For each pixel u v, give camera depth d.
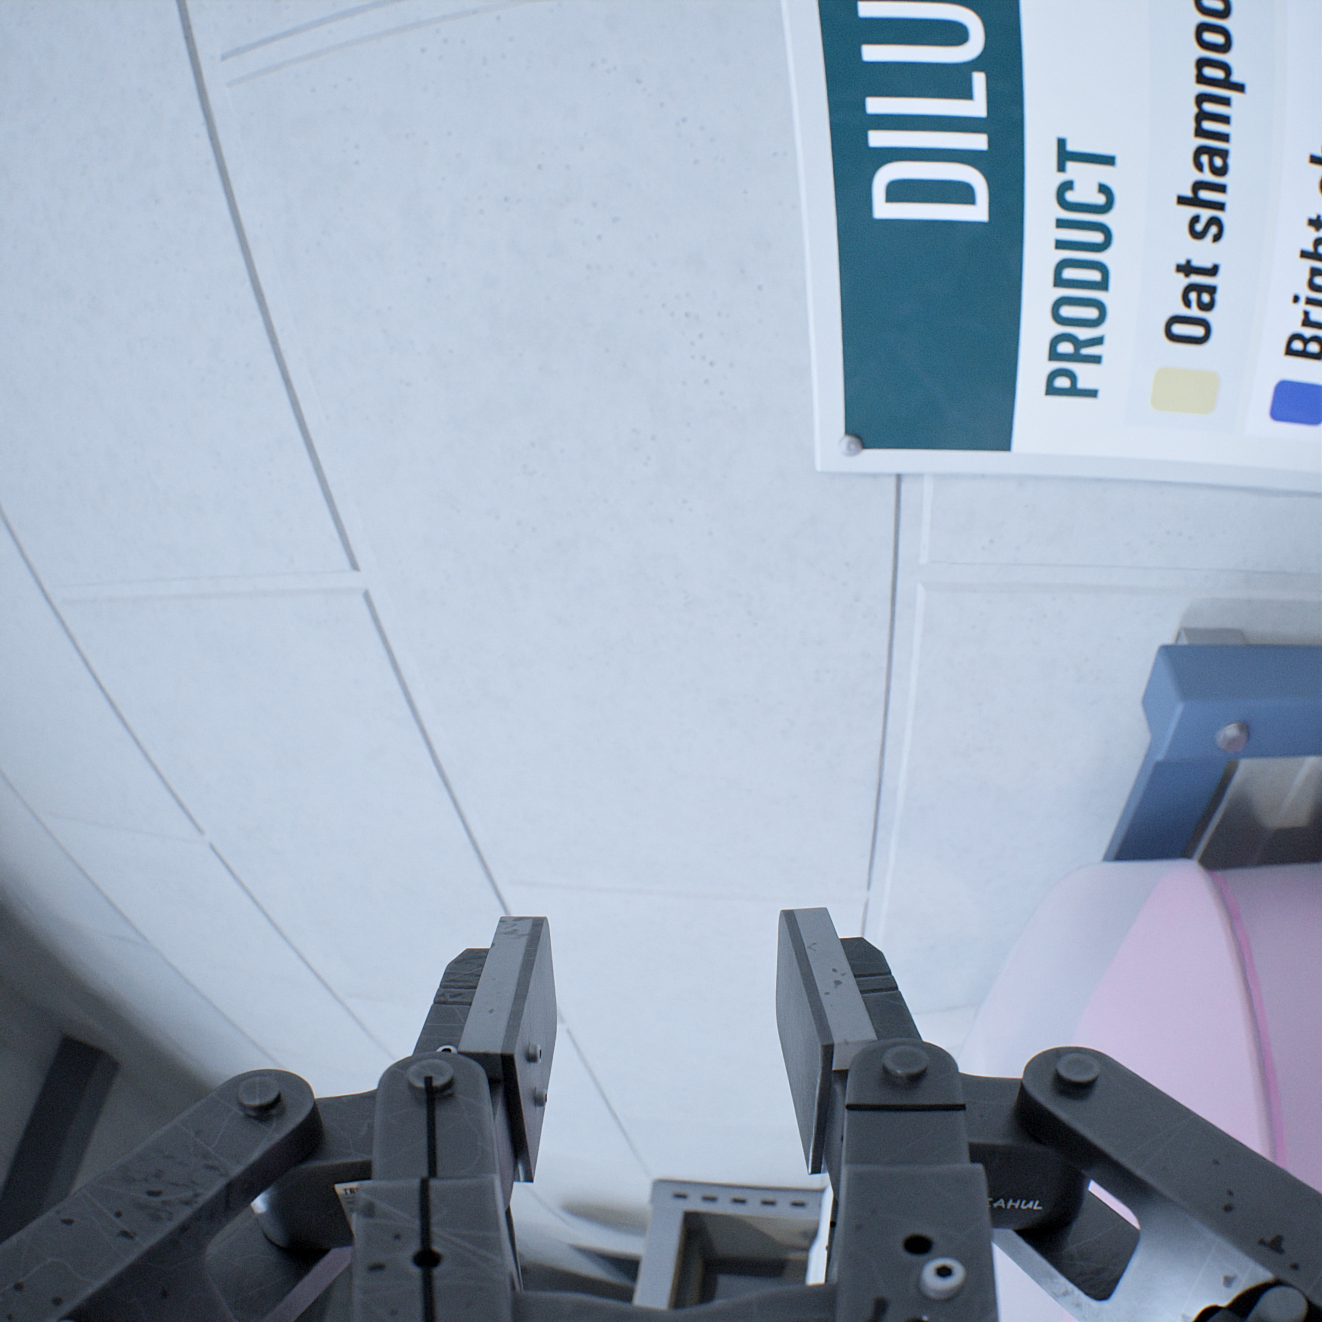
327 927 0.623
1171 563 0.302
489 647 0.389
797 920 0.121
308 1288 0.073
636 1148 0.922
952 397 0.268
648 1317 0.056
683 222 0.251
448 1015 0.105
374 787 0.480
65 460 0.350
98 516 0.372
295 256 0.273
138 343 0.303
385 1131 0.076
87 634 0.435
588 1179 1.077
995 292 0.241
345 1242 0.078
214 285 0.283
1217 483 0.266
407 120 0.236
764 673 0.375
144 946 0.770
